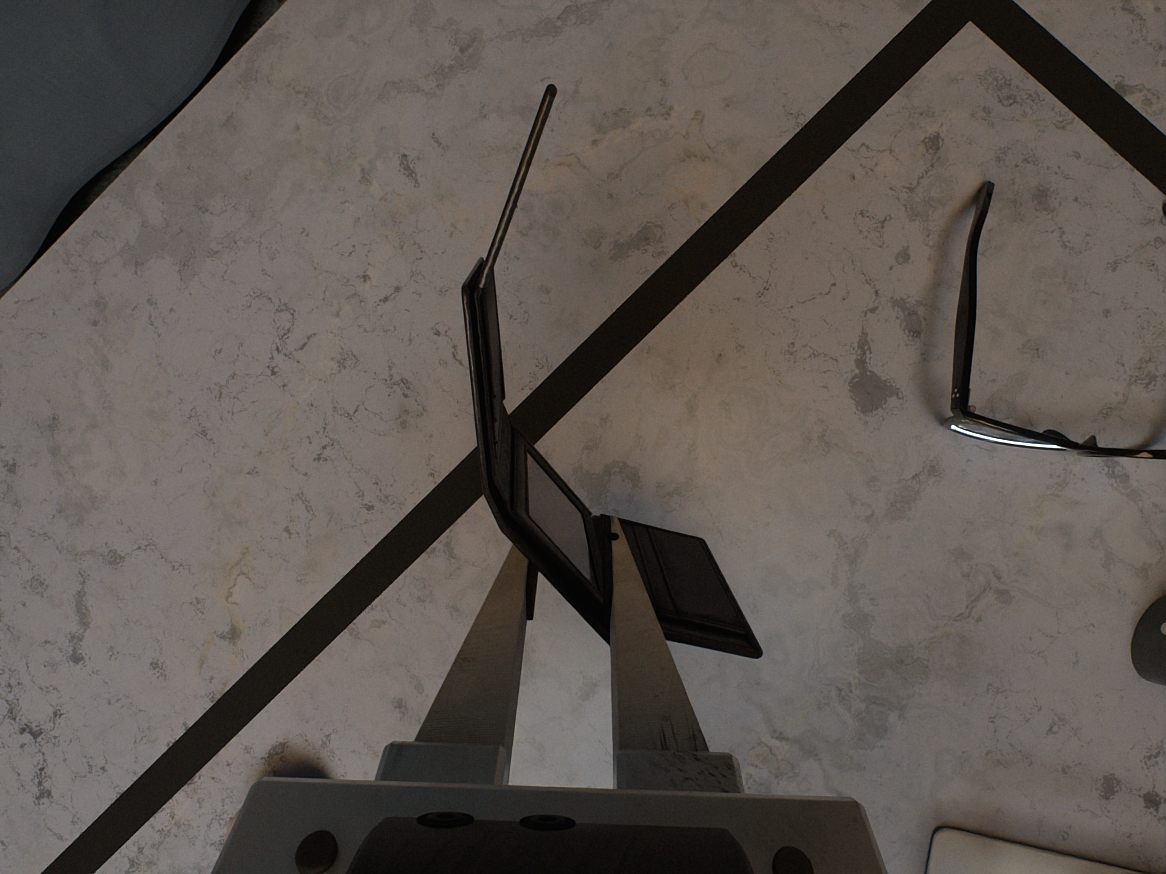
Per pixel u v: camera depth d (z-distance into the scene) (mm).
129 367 403
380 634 384
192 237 400
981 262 357
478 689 145
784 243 367
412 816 103
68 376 406
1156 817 343
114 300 404
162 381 400
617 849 84
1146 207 349
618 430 374
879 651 358
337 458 389
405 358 386
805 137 367
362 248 390
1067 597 349
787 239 367
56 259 409
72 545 404
